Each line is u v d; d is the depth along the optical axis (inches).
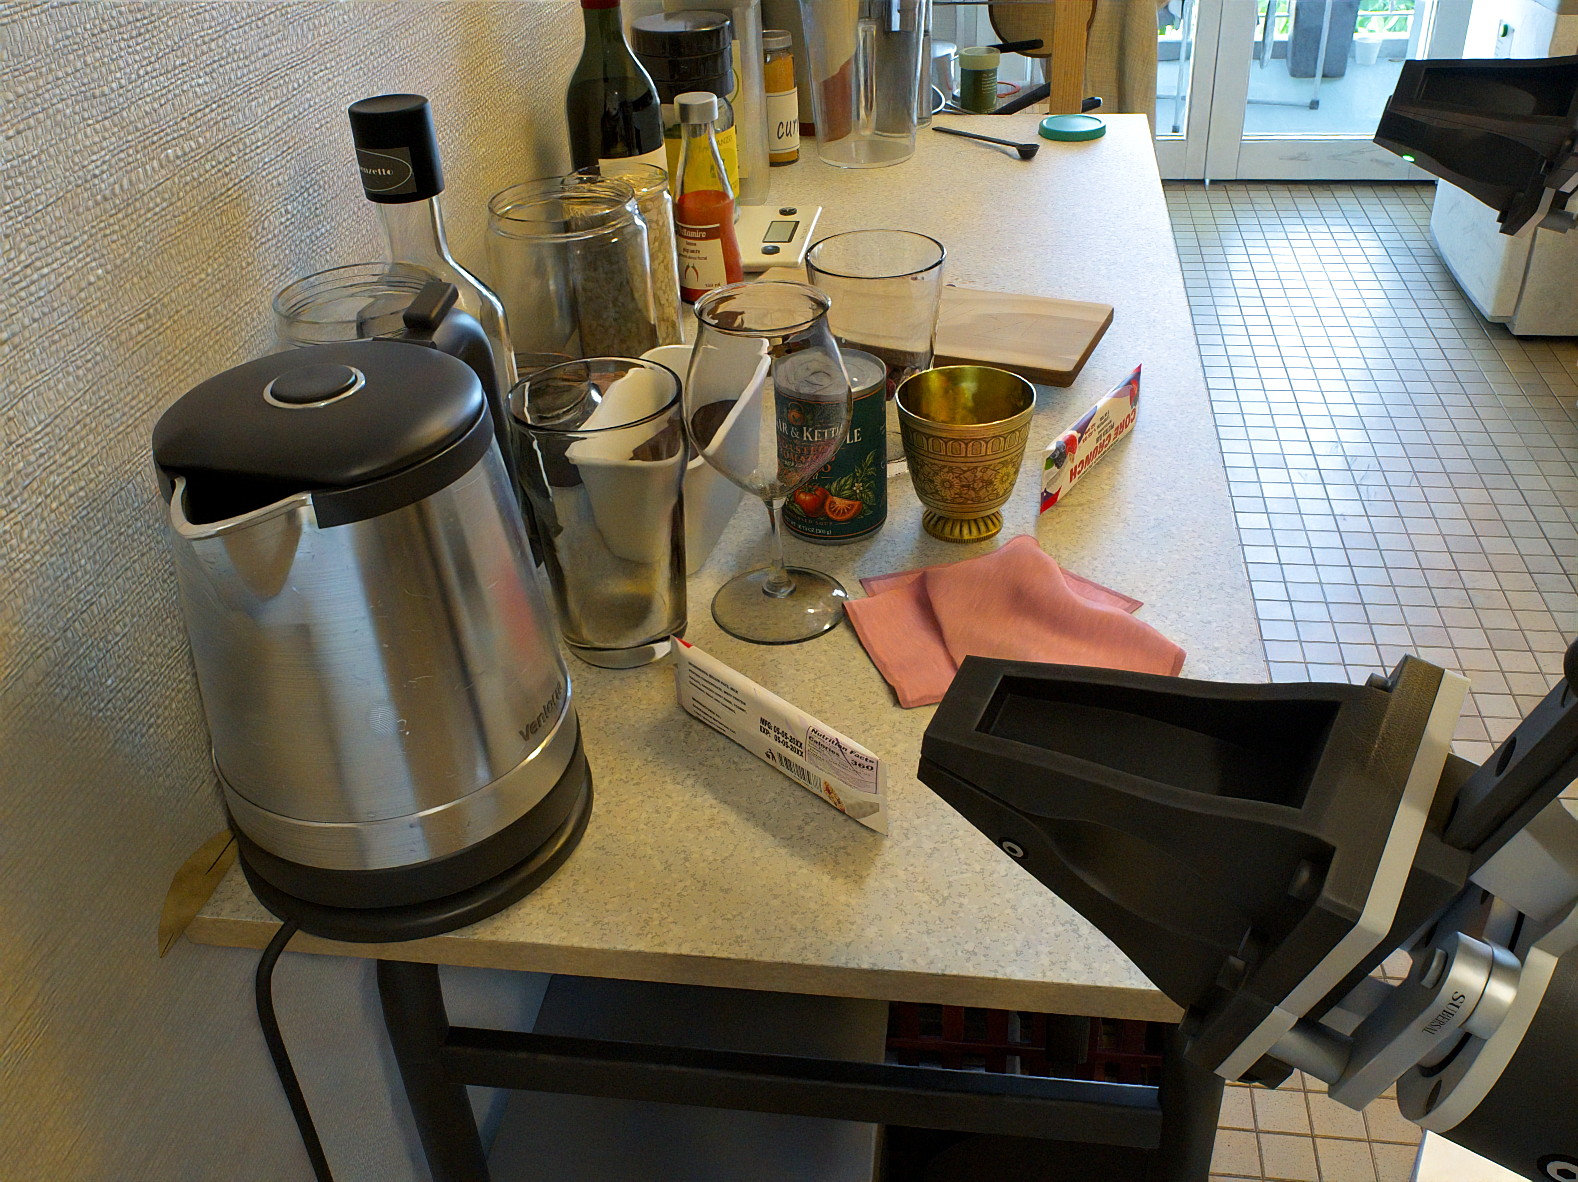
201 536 19.75
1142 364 42.47
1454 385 107.44
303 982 30.73
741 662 30.84
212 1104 27.28
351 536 20.85
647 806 27.10
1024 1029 59.45
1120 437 38.02
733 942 24.14
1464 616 82.54
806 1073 28.05
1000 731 9.97
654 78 48.73
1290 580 86.48
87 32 22.38
